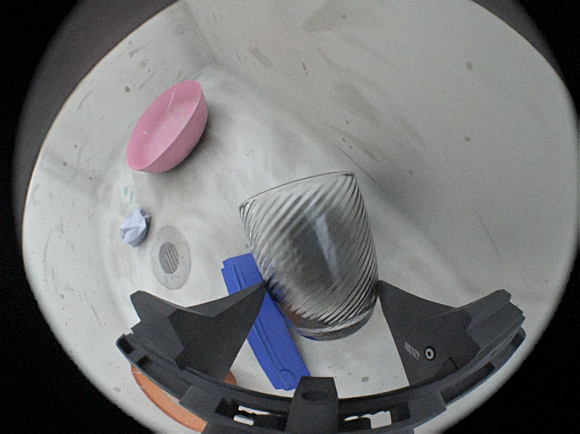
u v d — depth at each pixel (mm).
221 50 191
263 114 213
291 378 90
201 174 203
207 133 226
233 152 205
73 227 115
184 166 213
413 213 116
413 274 128
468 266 80
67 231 97
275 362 99
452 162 60
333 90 99
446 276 108
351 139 124
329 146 160
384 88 68
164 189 206
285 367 98
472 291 84
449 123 50
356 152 131
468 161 51
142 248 179
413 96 58
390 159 102
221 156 207
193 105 230
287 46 96
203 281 156
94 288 102
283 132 198
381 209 146
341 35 61
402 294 72
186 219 184
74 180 150
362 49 60
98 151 189
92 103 130
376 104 80
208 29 162
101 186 225
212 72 275
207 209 184
